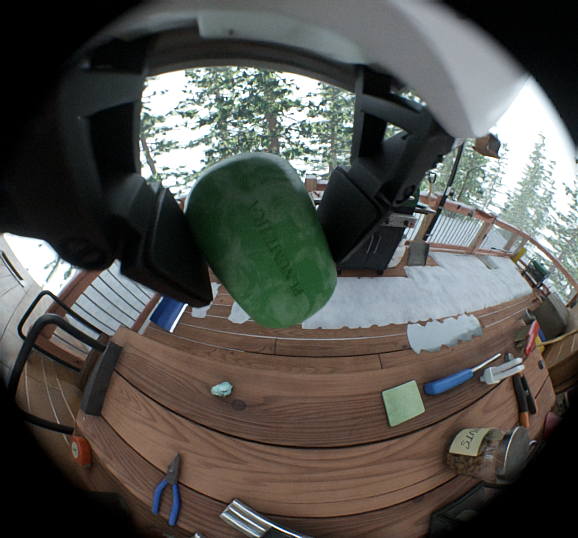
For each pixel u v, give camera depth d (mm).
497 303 835
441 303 1071
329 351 935
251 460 100
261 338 1046
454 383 115
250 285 52
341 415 149
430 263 1582
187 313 1228
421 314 1031
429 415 110
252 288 53
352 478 70
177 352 227
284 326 65
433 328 915
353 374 195
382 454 89
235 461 96
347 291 1328
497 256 1457
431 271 1393
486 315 808
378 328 1022
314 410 159
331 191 55
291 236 51
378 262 1350
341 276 1518
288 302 59
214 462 89
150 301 1127
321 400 170
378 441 109
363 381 183
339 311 1169
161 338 995
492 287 996
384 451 92
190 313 1229
